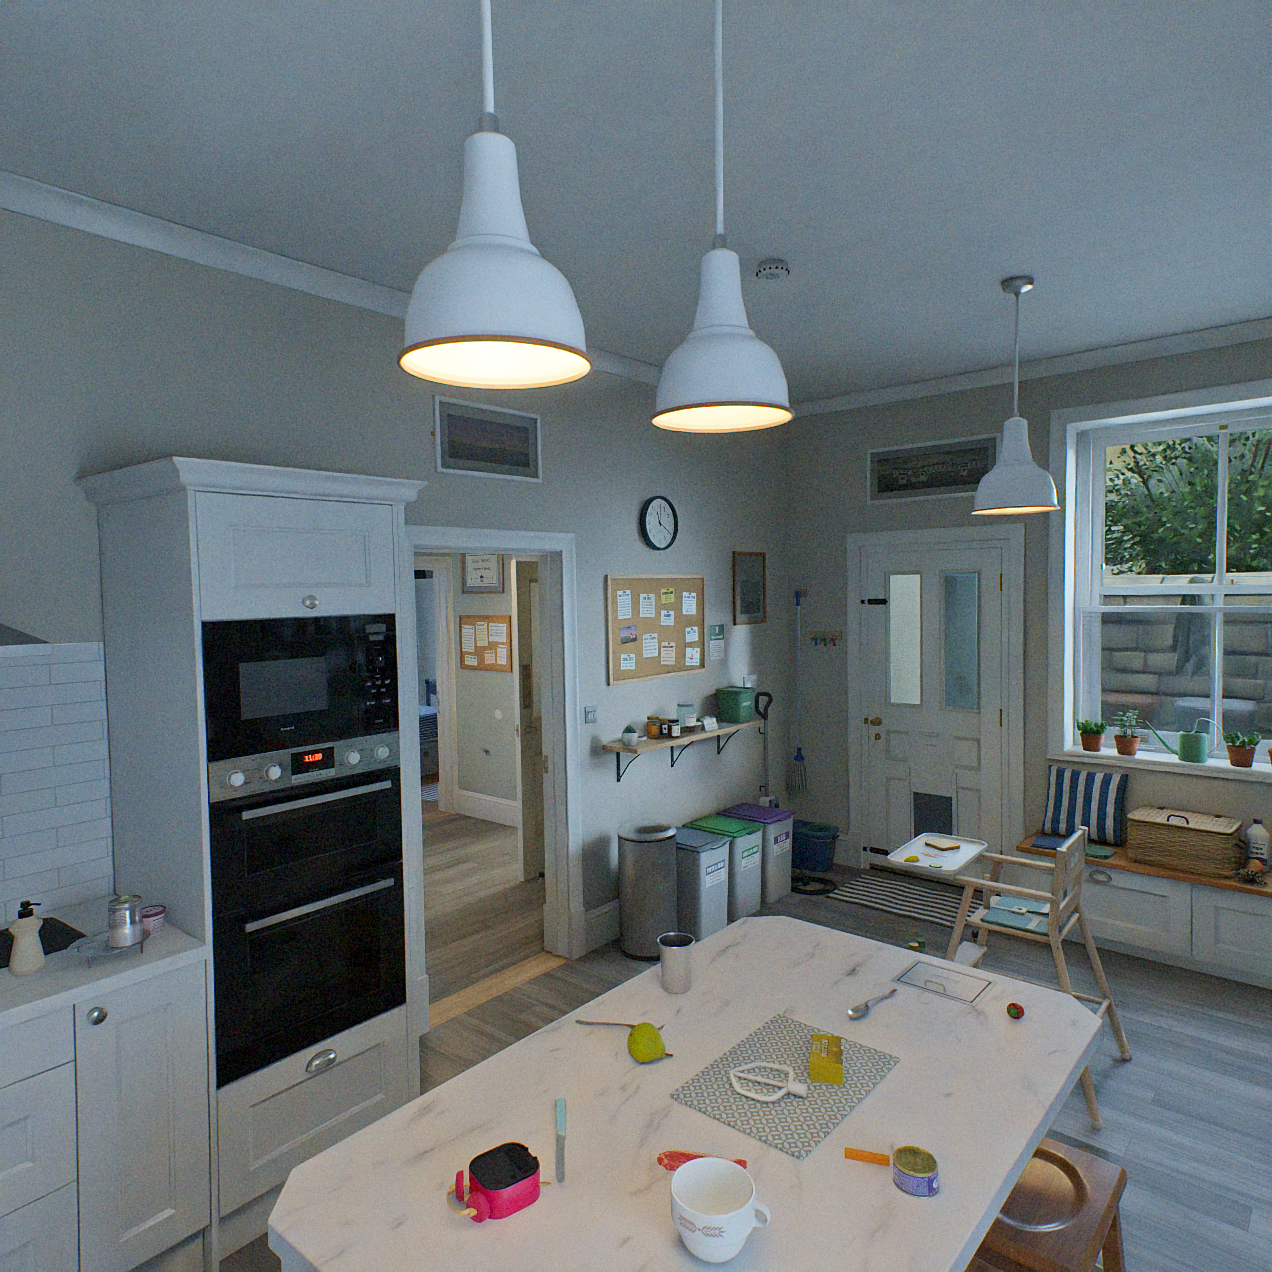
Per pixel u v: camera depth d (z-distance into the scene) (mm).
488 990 4014
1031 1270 1608
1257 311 4007
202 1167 2384
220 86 2070
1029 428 4853
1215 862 4065
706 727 4849
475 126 2244
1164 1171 2778
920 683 5333
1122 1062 3379
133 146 2343
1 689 2544
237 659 2412
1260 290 3714
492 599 6802
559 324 935
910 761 5382
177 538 2363
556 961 4304
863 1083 1632
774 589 5756
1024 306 3808
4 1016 2022
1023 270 3368
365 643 2712
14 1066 2057
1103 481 4944
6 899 2565
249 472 2391
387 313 3476
